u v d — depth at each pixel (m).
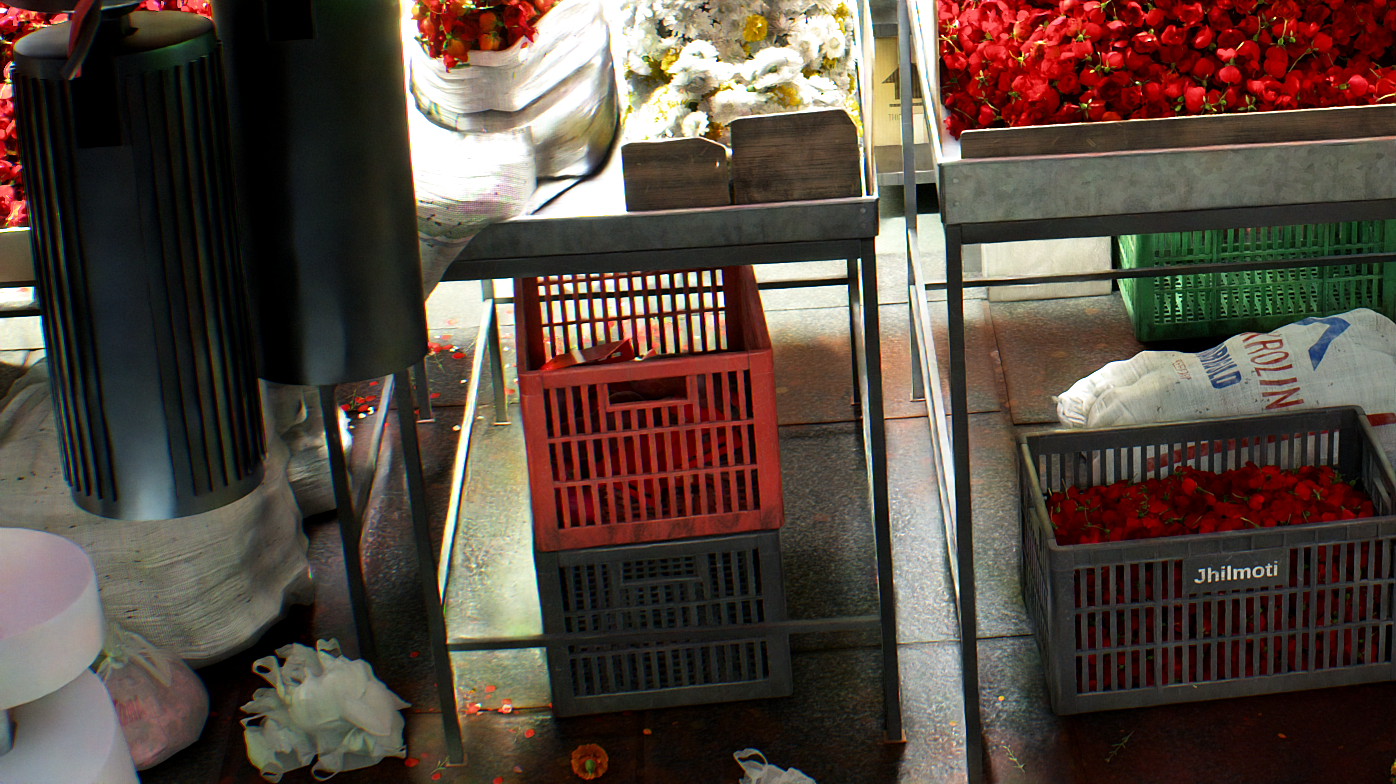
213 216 1.241
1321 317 5.243
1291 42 3.636
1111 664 4.025
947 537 4.084
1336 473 4.336
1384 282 5.238
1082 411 4.775
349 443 4.527
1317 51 3.638
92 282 1.212
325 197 1.307
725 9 3.756
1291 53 3.635
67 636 1.010
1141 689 4.049
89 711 1.053
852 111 3.763
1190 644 4.035
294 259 1.311
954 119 3.779
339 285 1.318
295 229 1.307
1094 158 3.547
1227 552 3.989
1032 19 3.706
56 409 1.247
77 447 1.238
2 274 3.650
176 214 1.219
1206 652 4.110
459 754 3.875
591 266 3.632
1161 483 4.211
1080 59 3.624
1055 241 5.328
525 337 4.162
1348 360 4.638
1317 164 3.602
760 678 4.051
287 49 1.288
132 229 1.209
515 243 3.599
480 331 4.650
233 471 1.266
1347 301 5.350
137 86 1.196
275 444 4.139
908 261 4.876
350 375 1.329
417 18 3.747
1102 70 3.626
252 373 1.283
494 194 3.540
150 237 1.214
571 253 3.619
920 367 4.956
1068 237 3.586
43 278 1.223
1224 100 3.589
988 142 3.512
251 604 4.066
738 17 3.768
